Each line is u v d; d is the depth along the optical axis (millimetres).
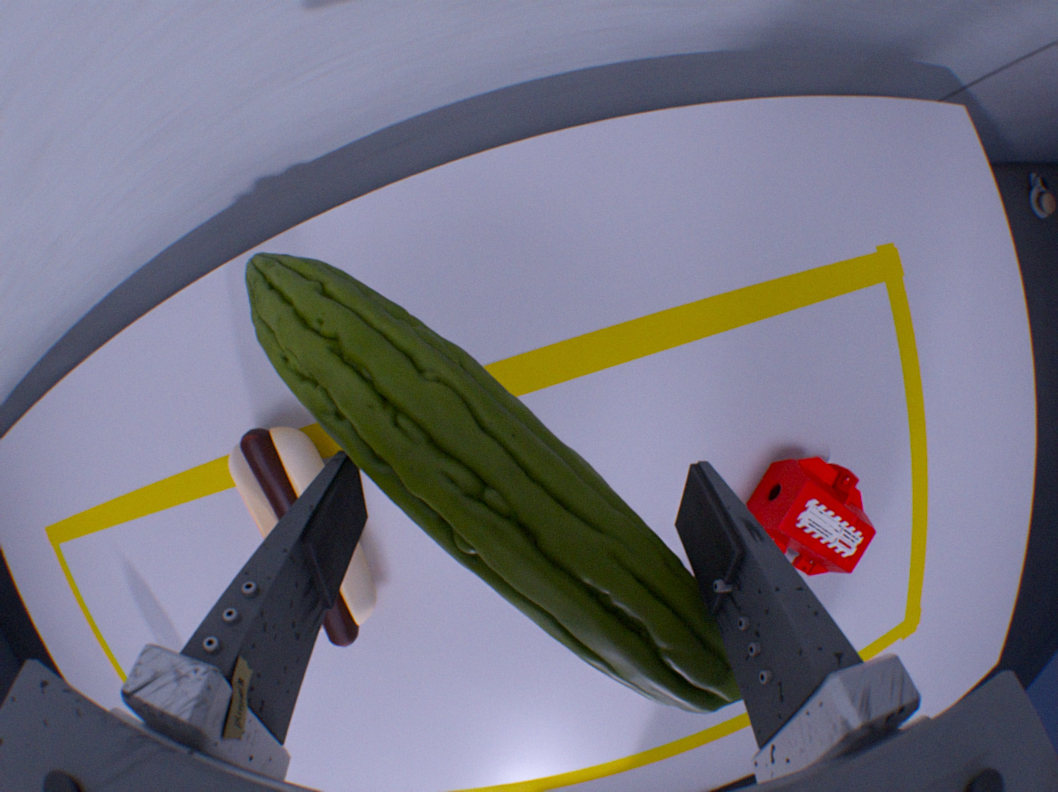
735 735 318
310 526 80
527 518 88
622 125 267
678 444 288
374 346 94
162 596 297
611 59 271
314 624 78
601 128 267
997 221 273
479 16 190
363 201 269
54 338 275
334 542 88
